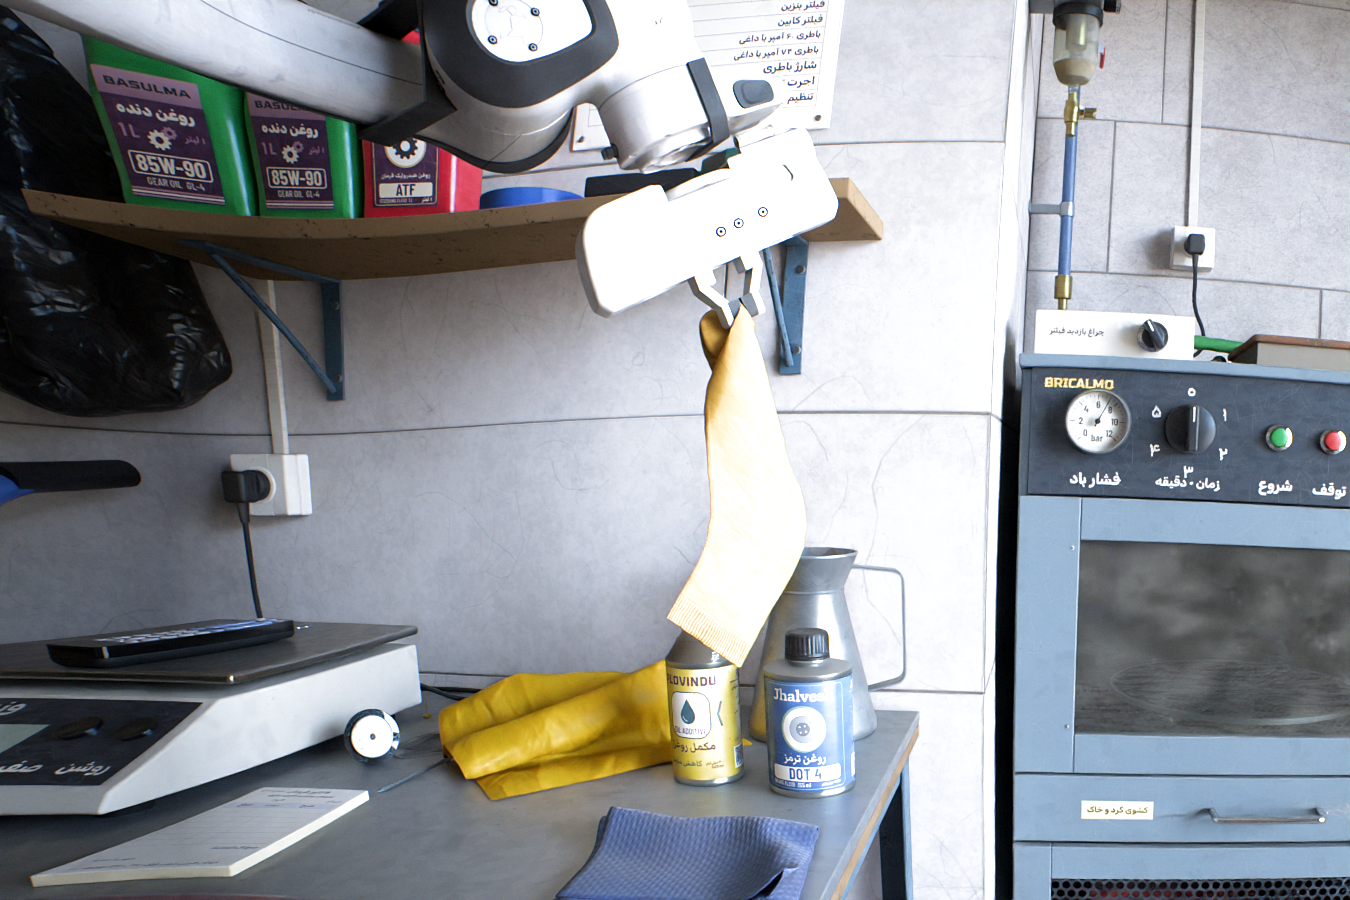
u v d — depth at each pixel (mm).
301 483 862
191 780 567
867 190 883
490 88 455
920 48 856
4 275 734
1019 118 1080
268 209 719
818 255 892
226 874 466
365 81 486
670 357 899
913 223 894
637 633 950
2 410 836
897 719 951
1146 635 1611
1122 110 1525
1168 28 1498
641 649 954
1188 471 1118
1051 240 1563
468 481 899
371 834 548
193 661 624
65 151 754
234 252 714
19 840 506
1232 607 1613
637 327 888
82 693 587
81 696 581
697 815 660
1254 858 1216
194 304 800
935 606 972
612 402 901
